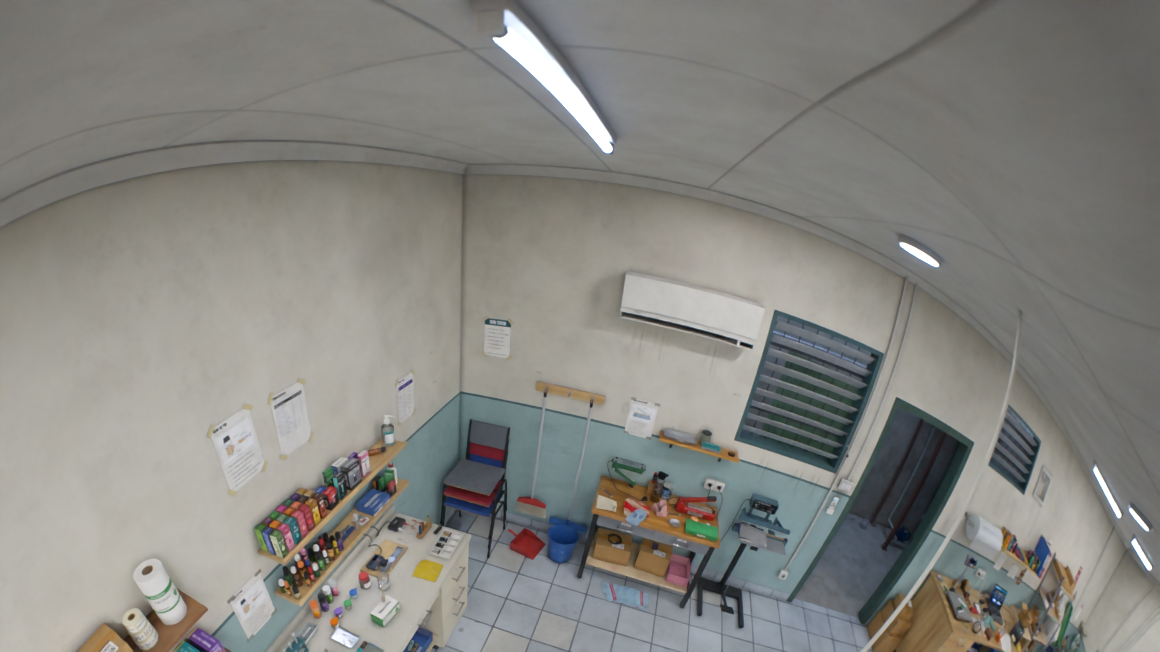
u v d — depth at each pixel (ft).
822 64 0.519
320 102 2.422
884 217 2.447
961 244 1.296
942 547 3.029
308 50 1.316
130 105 1.168
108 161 2.031
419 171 6.627
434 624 9.377
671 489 10.404
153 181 2.718
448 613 9.435
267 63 1.361
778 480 9.279
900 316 5.632
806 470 8.778
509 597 11.342
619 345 9.211
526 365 10.460
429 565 8.632
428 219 7.511
